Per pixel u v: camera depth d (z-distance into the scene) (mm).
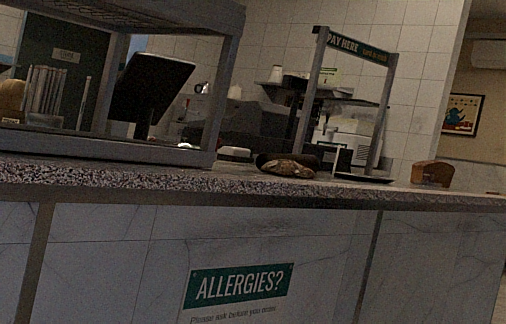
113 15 1379
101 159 1260
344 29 4731
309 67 4859
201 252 1229
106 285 1080
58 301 1017
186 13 1301
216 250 1258
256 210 1322
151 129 5031
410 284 1879
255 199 1309
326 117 4143
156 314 1174
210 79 5358
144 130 1708
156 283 1160
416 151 4348
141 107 1708
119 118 1746
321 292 1551
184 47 5119
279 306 1431
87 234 1034
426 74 4363
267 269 1376
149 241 1130
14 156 1023
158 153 1315
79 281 1039
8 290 951
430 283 1974
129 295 1120
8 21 4056
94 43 5885
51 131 1192
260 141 2279
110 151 1229
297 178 1583
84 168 977
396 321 1859
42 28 5475
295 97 2310
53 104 1691
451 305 2119
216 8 1356
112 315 1101
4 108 1760
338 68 4726
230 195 1253
